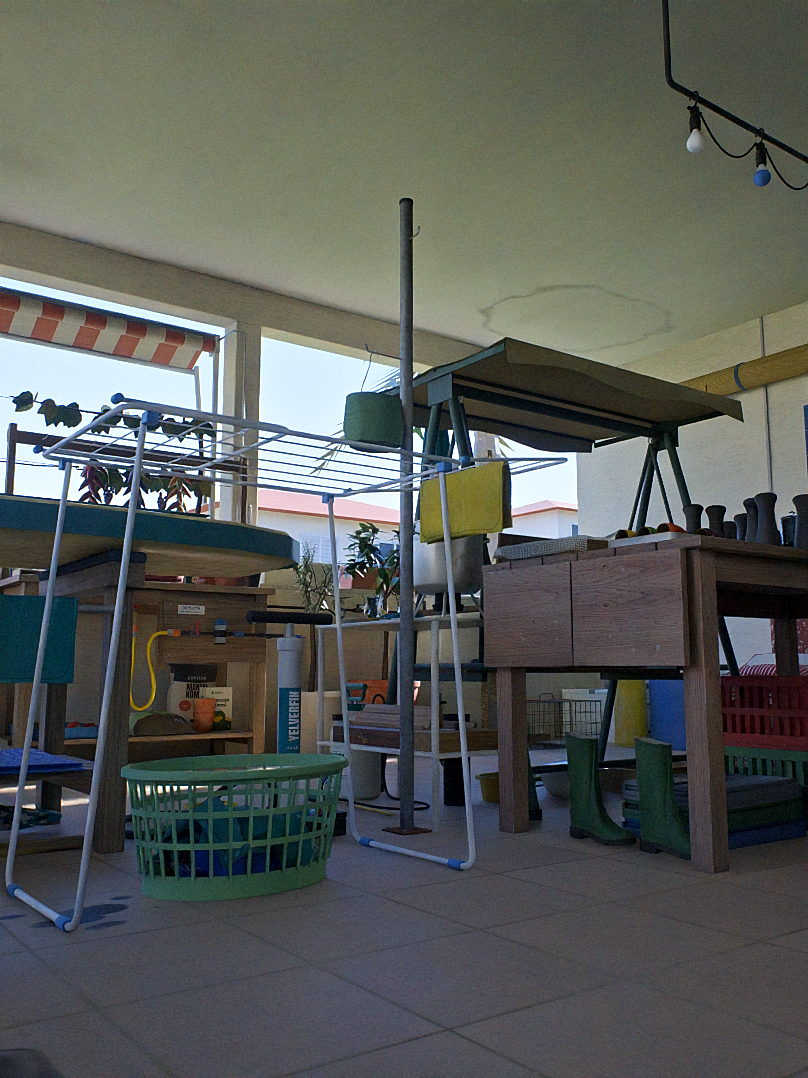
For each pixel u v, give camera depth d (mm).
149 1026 1188
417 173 4160
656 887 1953
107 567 2400
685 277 5259
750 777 2634
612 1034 1160
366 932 1616
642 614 2227
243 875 1866
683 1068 1060
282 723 2611
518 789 2628
